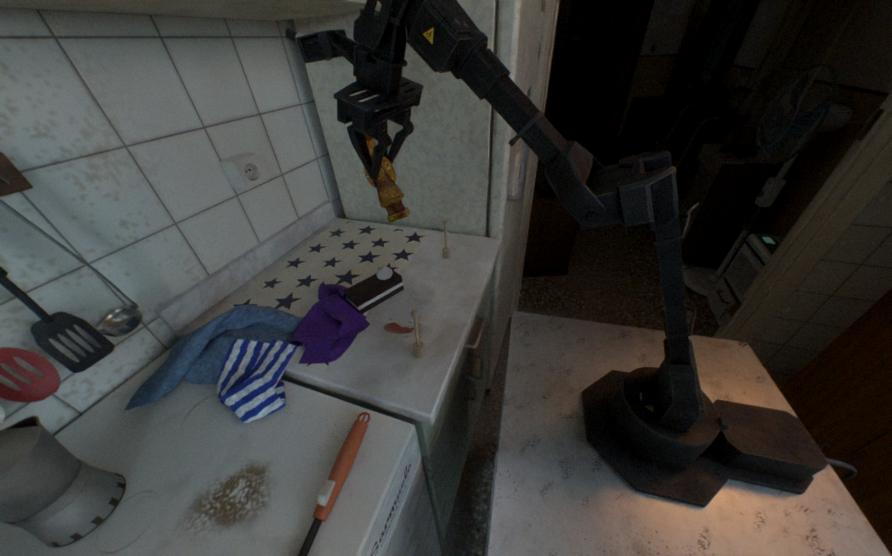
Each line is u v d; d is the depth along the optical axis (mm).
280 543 370
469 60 296
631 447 468
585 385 572
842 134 1492
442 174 847
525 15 657
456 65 304
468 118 739
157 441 478
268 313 609
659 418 428
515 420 526
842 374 956
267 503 404
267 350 561
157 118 566
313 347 575
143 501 413
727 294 1668
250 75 714
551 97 5032
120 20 499
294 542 370
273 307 688
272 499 407
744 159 1866
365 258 831
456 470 958
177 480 432
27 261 451
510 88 309
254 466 441
